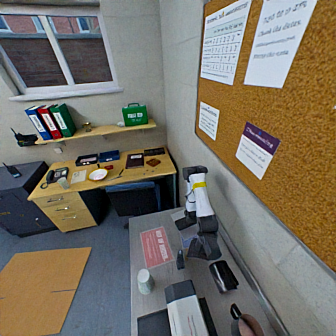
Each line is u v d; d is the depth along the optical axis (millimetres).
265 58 409
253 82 459
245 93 499
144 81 1627
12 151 1774
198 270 740
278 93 390
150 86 1668
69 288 1457
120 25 1343
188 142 1214
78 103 1620
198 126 929
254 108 473
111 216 2102
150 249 836
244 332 578
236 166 620
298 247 430
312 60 315
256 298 650
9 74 1479
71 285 1474
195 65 844
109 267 1582
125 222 2009
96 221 1924
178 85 1197
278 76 382
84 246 1782
